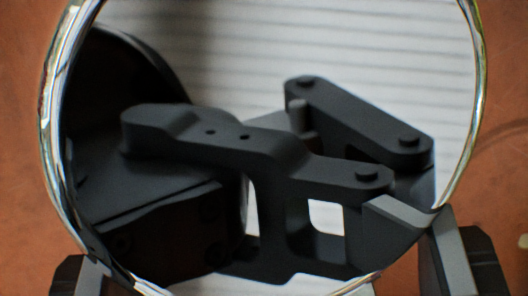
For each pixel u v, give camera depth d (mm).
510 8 317
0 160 287
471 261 210
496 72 323
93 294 204
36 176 292
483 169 335
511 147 335
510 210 345
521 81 327
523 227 349
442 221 217
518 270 355
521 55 324
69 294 213
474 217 341
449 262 203
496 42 319
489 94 326
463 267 201
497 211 343
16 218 295
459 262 203
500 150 335
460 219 340
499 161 336
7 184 290
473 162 333
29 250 299
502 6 315
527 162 340
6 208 293
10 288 302
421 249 224
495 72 323
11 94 281
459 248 207
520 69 326
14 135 286
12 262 299
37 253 301
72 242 303
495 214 343
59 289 214
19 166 289
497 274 205
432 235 213
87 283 207
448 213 220
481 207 341
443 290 195
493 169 337
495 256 211
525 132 335
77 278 217
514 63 324
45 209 296
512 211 345
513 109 330
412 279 343
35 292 305
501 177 339
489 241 216
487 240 217
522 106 331
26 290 304
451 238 211
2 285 301
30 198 294
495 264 208
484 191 339
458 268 201
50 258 302
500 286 201
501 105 328
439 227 215
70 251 303
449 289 195
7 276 300
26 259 300
